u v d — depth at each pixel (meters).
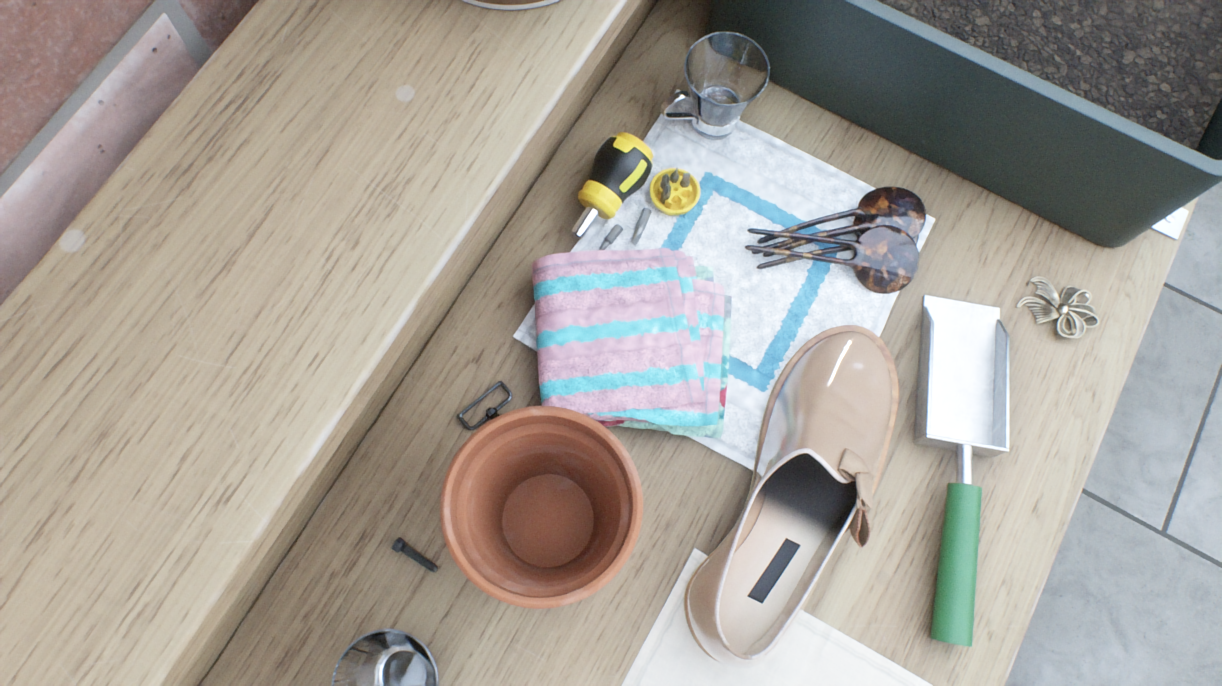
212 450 0.308
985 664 0.602
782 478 0.620
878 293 0.680
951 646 0.605
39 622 0.290
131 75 0.353
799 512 0.609
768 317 0.673
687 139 0.720
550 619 0.606
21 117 0.317
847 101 0.708
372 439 0.642
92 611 0.291
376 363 0.321
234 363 0.318
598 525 0.603
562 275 0.643
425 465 0.637
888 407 0.627
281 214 0.337
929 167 0.721
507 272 0.685
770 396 0.648
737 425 0.647
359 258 0.332
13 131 0.317
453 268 0.345
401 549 0.612
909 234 0.680
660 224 0.696
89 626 0.290
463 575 0.614
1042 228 0.705
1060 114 0.601
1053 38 0.659
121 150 0.369
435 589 0.611
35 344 0.319
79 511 0.301
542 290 0.645
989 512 0.634
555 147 0.715
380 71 0.358
